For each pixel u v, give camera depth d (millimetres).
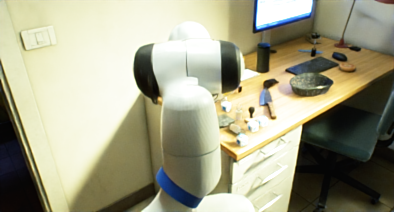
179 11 1619
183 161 560
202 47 601
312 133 1763
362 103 2252
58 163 1520
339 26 2253
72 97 1438
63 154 1519
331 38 2331
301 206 1920
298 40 2293
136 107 1681
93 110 1530
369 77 1746
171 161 571
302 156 2330
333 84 1677
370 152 1629
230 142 1249
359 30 2150
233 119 1361
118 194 1836
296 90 1556
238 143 1225
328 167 2003
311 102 1514
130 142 1745
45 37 1263
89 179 1669
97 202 1761
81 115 1500
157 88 591
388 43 2030
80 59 1395
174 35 686
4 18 1146
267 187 1474
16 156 2360
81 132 1534
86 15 1338
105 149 1660
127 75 1573
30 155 1416
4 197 2006
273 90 1625
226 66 590
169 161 575
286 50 2120
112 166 1731
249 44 2046
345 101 2353
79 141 1546
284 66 1889
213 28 1805
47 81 1342
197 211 638
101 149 1644
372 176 2135
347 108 1990
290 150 1476
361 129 1789
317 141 1737
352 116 1908
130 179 1850
